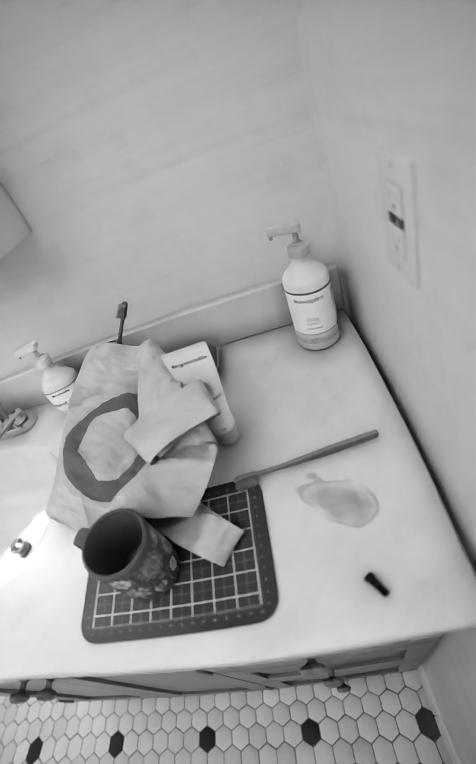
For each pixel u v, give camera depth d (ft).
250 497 1.439
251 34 1.260
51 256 1.854
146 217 1.758
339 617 1.029
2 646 1.295
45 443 2.170
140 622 1.204
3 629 1.347
